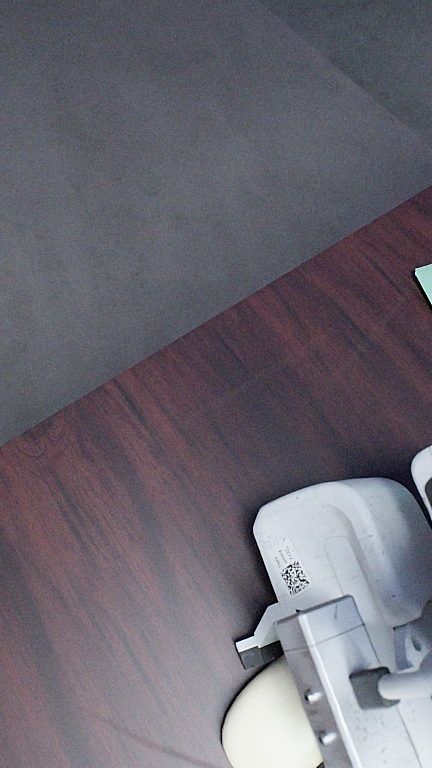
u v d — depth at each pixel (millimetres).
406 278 456
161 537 380
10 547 379
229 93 1753
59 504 390
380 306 447
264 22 1880
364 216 1559
